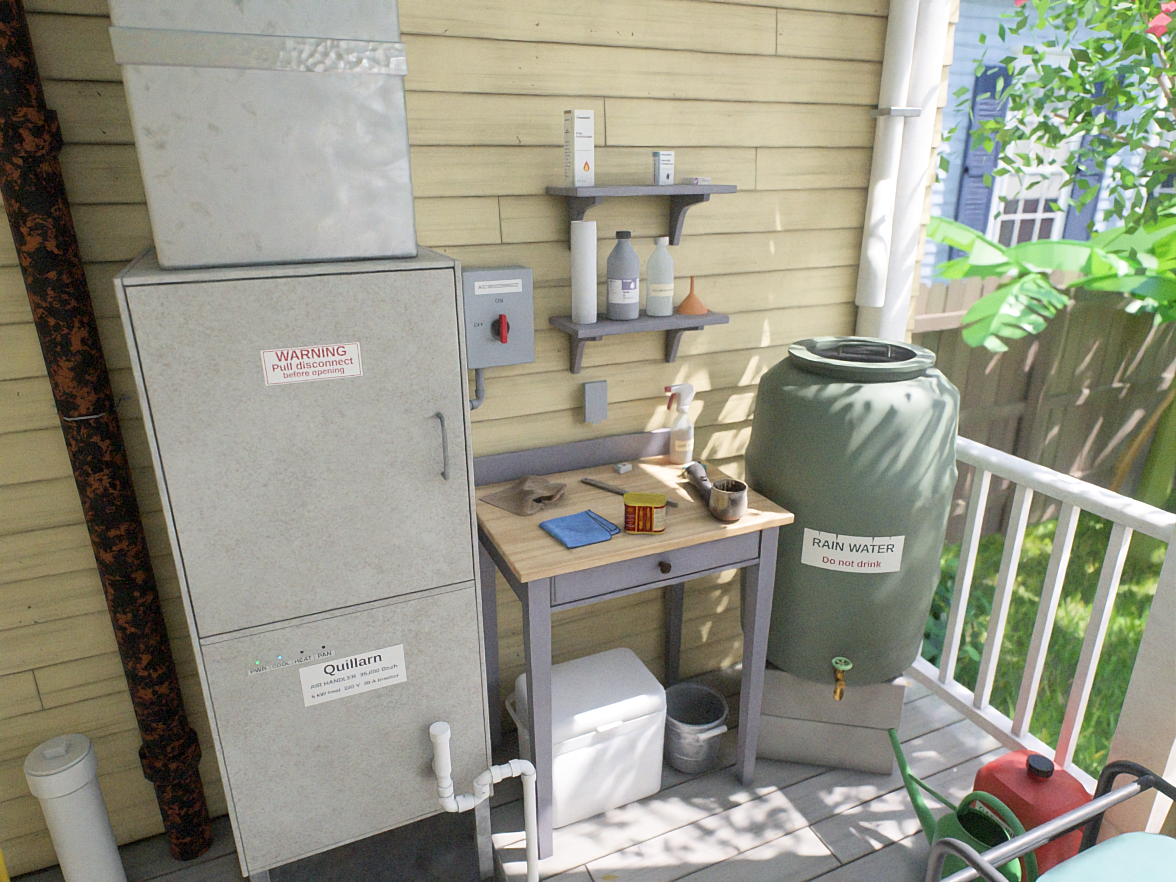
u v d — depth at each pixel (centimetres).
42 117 139.5
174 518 130.4
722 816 210.0
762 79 208.2
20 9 135.8
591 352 213.1
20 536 170.9
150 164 118.4
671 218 208.5
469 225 188.7
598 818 209.8
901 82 206.5
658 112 199.5
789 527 199.9
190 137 119.4
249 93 120.7
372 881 191.0
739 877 192.0
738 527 184.3
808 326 241.0
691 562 185.2
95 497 162.3
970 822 190.9
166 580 186.1
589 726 198.8
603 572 175.5
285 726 151.2
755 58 206.0
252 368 127.8
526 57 182.1
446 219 186.2
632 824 207.8
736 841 202.2
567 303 205.8
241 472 132.3
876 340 215.1
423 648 158.3
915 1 200.4
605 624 245.9
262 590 140.4
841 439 186.6
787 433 195.3
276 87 121.9
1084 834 159.8
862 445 185.4
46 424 165.3
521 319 192.9
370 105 128.1
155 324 120.0
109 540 166.0
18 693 180.6
